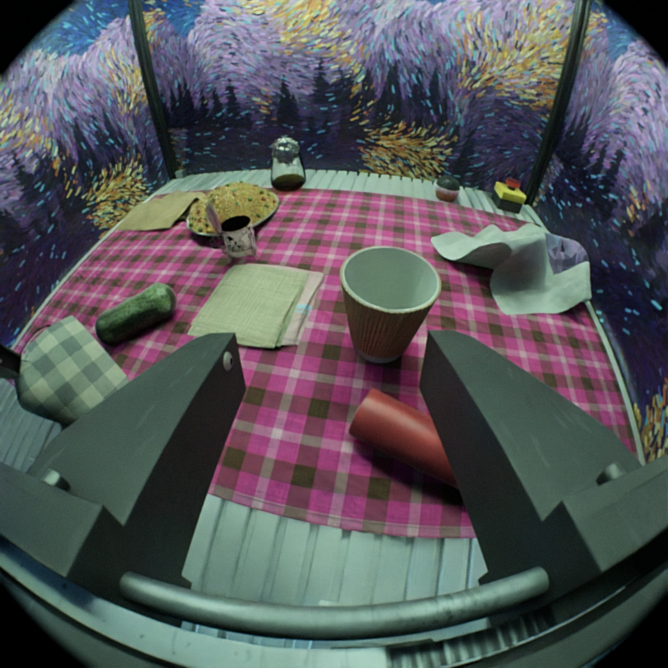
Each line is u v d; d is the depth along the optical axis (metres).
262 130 0.663
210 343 0.087
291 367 0.336
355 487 0.249
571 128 0.419
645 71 0.160
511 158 0.593
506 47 0.372
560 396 0.059
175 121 0.640
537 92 0.432
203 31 0.423
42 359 0.208
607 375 0.314
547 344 0.354
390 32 0.414
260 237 0.513
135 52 0.423
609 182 0.336
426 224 0.546
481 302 0.405
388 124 0.607
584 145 0.388
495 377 0.068
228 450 0.270
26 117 0.245
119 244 0.537
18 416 0.259
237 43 0.459
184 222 0.573
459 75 0.464
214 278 0.440
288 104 0.597
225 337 0.090
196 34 0.427
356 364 0.338
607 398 0.290
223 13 0.387
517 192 0.587
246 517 0.228
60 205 0.418
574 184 0.450
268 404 0.305
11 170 0.264
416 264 0.301
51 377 0.211
